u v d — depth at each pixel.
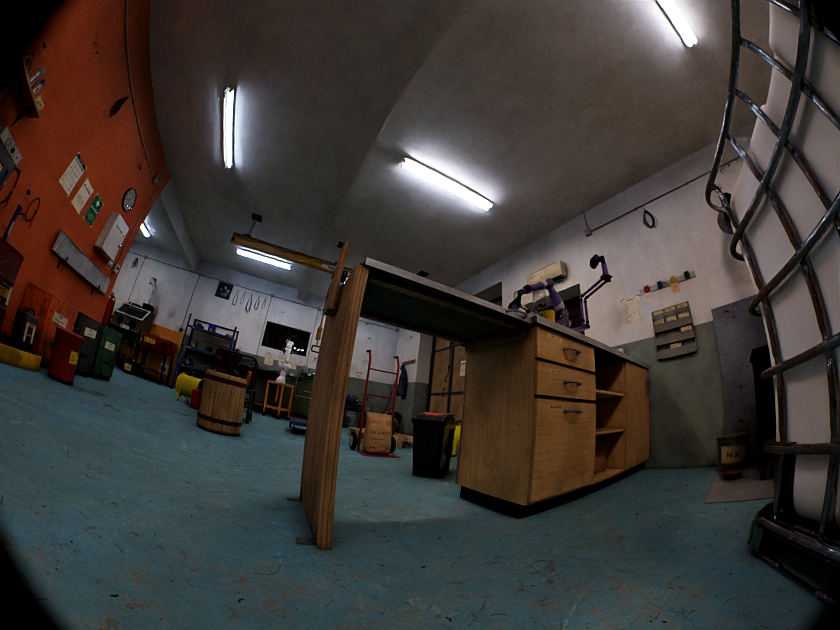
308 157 2.711
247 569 0.373
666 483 1.220
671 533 0.569
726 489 0.747
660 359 1.989
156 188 2.385
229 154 2.432
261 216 3.709
